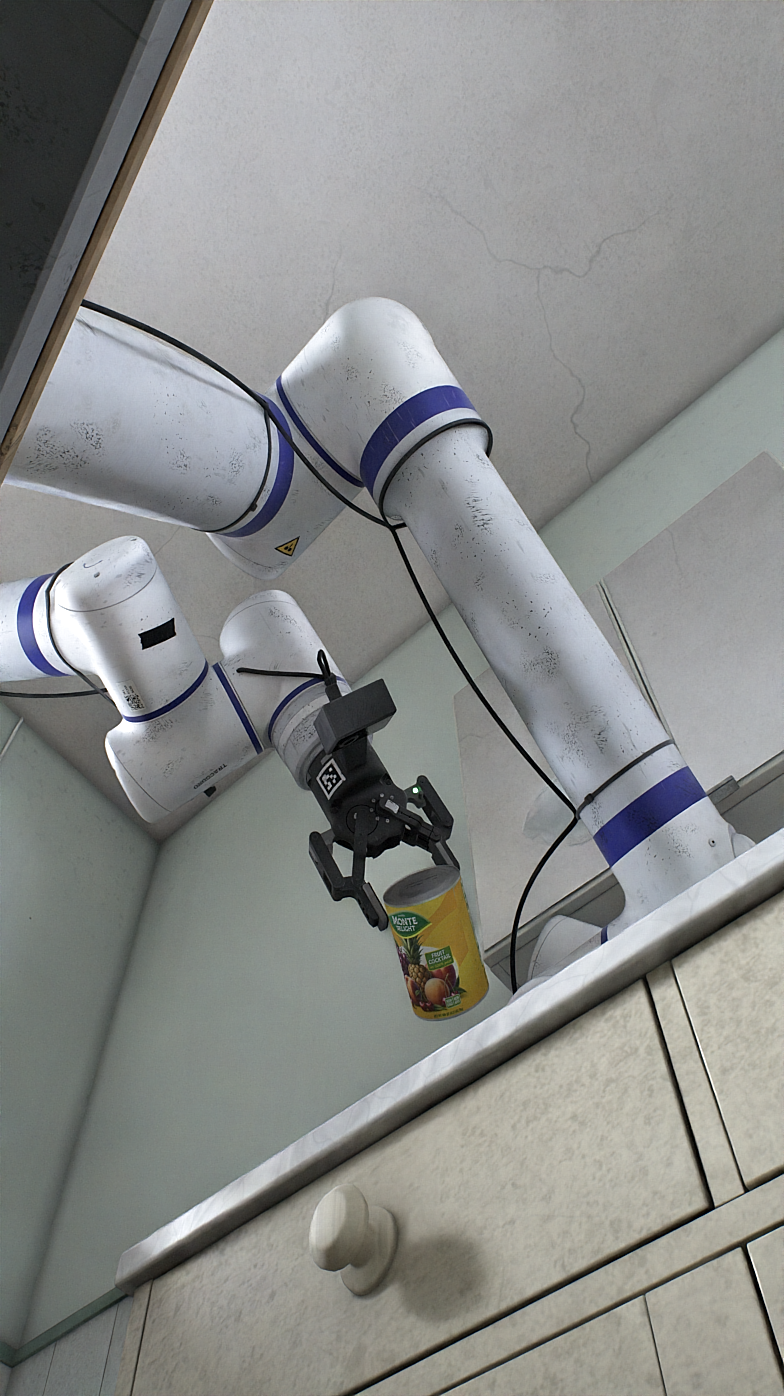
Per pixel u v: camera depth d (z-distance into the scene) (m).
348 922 1.661
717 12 1.688
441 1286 0.477
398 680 2.155
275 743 0.943
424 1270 0.490
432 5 1.670
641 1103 0.465
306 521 0.932
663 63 1.722
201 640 2.251
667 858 0.711
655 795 0.724
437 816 0.901
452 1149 0.529
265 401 0.835
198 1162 1.519
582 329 1.939
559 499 2.111
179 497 0.763
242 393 0.820
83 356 0.625
